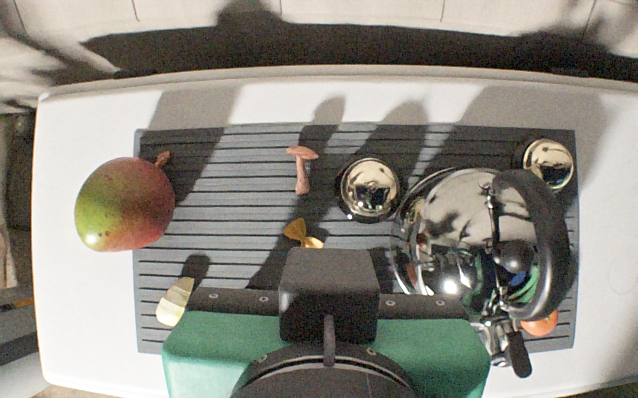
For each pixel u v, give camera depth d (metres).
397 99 0.473
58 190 0.489
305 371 0.091
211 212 0.473
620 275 0.452
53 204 0.489
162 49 0.642
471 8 0.482
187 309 0.140
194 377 0.115
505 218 0.337
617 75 0.588
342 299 0.116
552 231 0.244
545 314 0.264
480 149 0.462
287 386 0.087
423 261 0.372
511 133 0.463
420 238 0.377
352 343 0.109
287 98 0.479
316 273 0.124
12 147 1.085
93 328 0.480
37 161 0.492
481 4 0.476
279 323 0.120
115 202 0.357
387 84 0.475
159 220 0.407
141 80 0.517
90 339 0.480
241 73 0.510
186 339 0.118
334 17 0.522
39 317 0.485
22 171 1.079
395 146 0.468
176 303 0.440
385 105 0.474
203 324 0.128
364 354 0.105
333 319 0.116
